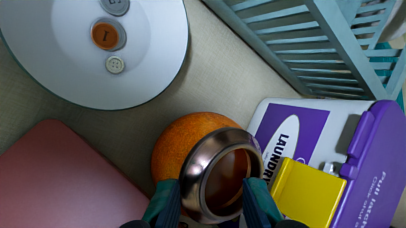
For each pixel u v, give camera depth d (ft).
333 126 0.602
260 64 0.850
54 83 0.448
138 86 0.558
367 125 0.513
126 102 0.530
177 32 0.571
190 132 0.510
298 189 0.564
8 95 0.473
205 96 0.744
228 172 0.560
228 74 0.777
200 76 0.718
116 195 0.469
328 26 0.485
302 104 0.712
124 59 0.558
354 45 0.555
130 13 0.544
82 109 0.554
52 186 0.456
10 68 0.467
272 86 0.911
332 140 0.590
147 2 0.550
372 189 0.583
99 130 0.585
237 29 0.716
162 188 0.404
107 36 0.518
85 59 0.513
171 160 0.496
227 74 0.775
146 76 0.572
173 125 0.560
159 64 0.580
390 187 0.659
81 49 0.504
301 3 0.481
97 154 0.481
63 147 0.474
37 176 0.456
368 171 0.545
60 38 0.480
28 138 0.468
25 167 0.456
